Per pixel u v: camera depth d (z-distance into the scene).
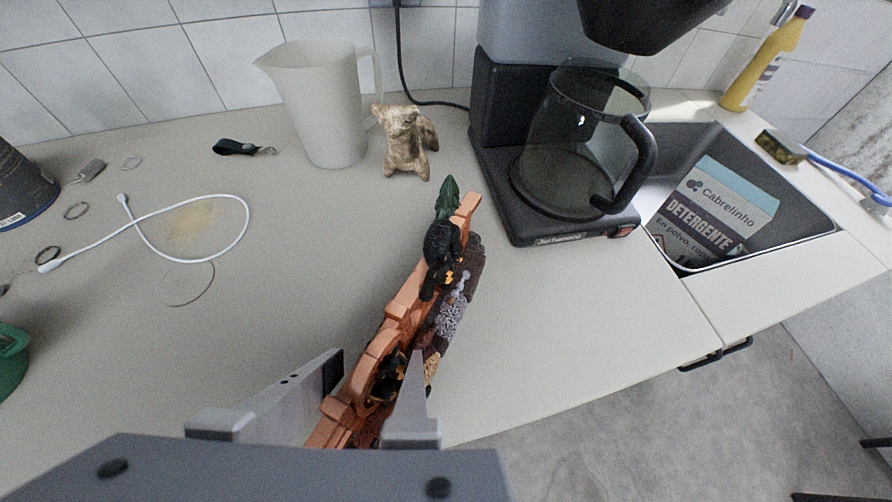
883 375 0.972
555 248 0.359
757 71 0.599
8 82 0.339
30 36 0.313
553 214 0.341
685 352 0.291
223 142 0.408
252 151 0.416
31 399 0.207
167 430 0.211
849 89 0.905
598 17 0.207
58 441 0.193
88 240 0.310
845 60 0.778
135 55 0.379
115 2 0.324
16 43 0.312
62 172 0.376
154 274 0.293
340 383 0.251
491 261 0.341
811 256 0.394
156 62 0.396
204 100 0.465
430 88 0.576
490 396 0.256
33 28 0.308
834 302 1.117
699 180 0.426
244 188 0.380
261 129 0.463
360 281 0.312
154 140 0.433
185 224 0.336
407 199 0.388
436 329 0.244
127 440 0.070
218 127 0.462
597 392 0.263
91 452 0.063
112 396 0.219
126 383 0.227
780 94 0.845
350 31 0.453
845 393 1.101
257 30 0.411
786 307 0.335
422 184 0.407
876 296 0.976
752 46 0.656
